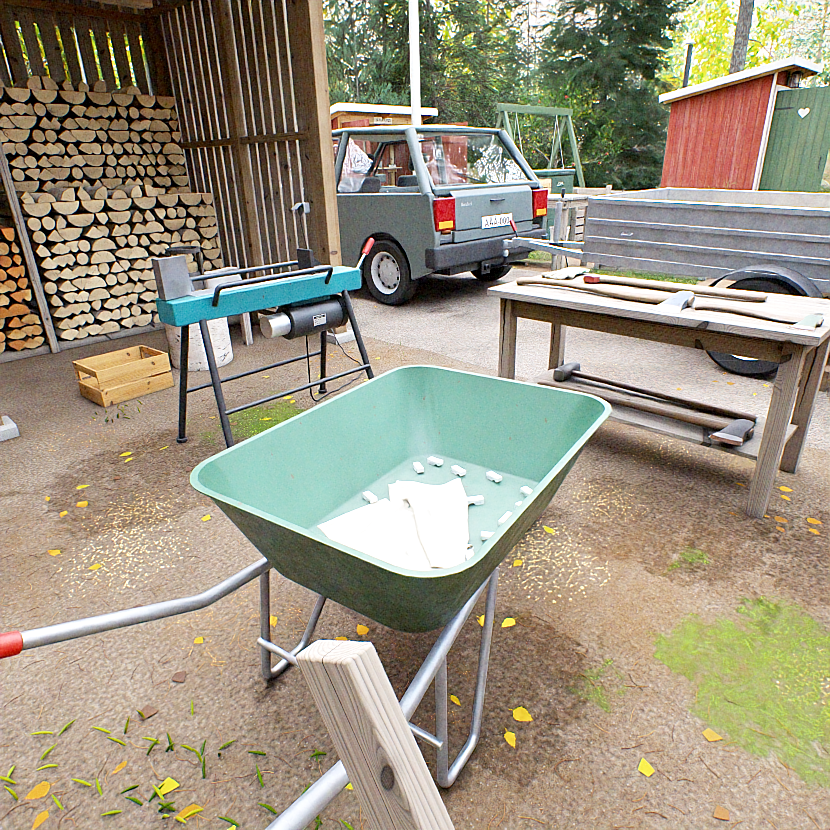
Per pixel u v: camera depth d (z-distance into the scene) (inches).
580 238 342.77
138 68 186.02
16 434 110.16
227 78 161.71
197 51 172.29
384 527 53.21
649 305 82.47
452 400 66.60
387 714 13.65
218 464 48.19
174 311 86.66
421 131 186.70
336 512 57.15
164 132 180.68
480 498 57.70
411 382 68.13
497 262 206.73
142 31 184.17
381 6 931.18
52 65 169.93
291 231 167.40
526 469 61.90
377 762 13.84
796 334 67.76
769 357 72.50
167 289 86.92
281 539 42.03
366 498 59.24
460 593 39.20
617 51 509.97
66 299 160.54
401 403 67.24
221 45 159.06
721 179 366.87
